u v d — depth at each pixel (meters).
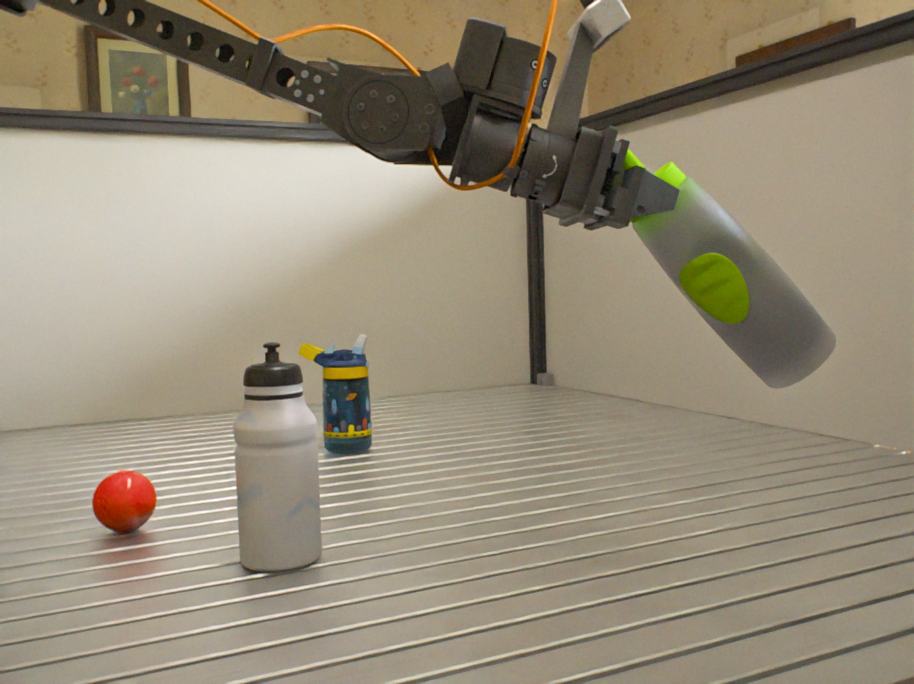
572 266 1.892
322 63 2.894
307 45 2.902
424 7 3.079
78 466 1.228
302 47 2.895
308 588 0.714
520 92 0.654
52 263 1.581
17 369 1.566
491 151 0.658
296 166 1.767
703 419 1.466
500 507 0.941
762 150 1.373
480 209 1.953
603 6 0.629
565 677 0.537
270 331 1.761
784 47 2.458
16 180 1.549
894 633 0.592
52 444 1.412
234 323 1.729
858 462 1.107
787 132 1.325
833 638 0.582
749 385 1.429
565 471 1.108
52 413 1.594
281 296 1.767
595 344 1.829
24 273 1.562
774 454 1.170
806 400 1.322
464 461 1.184
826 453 1.172
